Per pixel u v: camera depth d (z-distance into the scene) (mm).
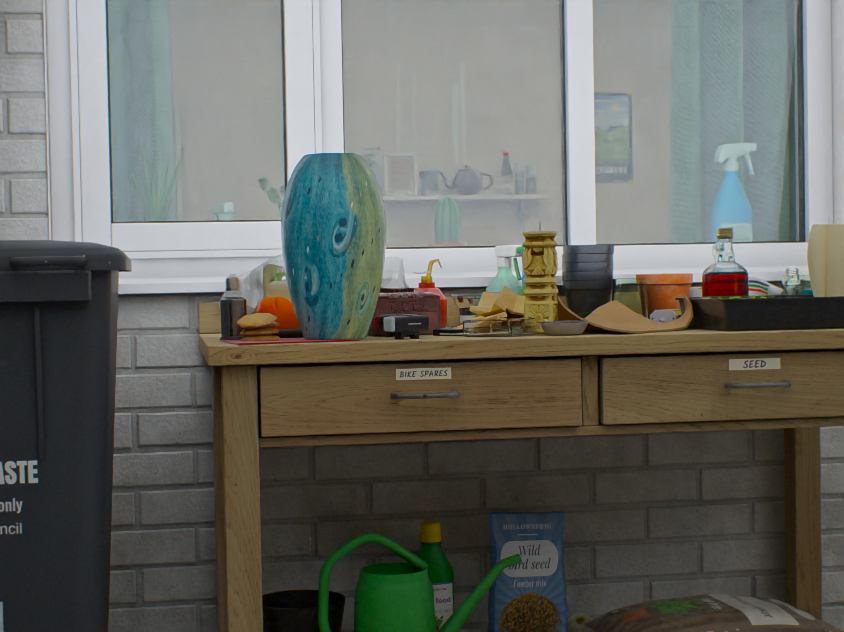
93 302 2372
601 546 3134
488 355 2507
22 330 2353
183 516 2992
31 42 2922
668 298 2975
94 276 2370
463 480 3082
